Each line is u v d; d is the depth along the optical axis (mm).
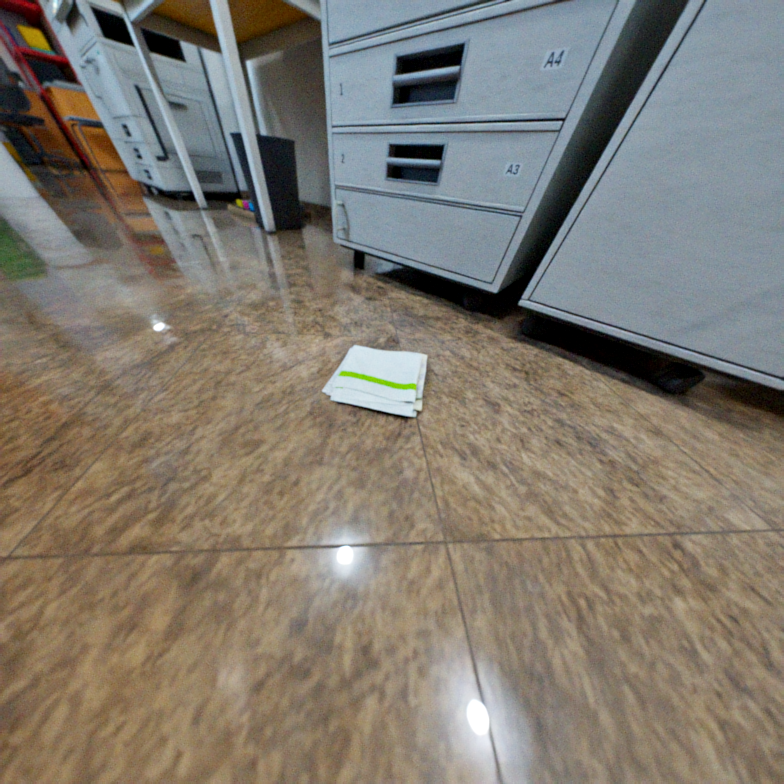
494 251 470
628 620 185
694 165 267
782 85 219
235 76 777
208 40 1170
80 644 155
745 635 183
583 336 549
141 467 245
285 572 191
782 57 213
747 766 140
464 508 239
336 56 479
